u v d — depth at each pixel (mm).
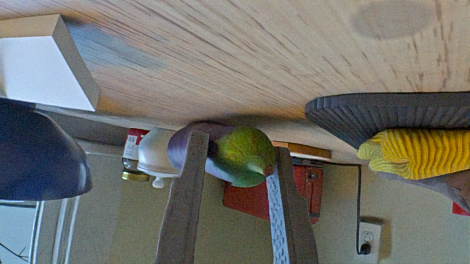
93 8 55
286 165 142
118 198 604
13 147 204
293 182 134
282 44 59
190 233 100
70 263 502
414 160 93
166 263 88
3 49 66
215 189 876
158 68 92
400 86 74
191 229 101
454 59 52
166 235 96
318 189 756
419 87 72
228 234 910
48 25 59
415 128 107
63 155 253
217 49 68
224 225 898
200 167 127
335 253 805
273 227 125
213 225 858
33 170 211
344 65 66
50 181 224
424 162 92
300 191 673
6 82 77
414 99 76
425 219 675
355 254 726
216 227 868
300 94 98
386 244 720
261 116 161
